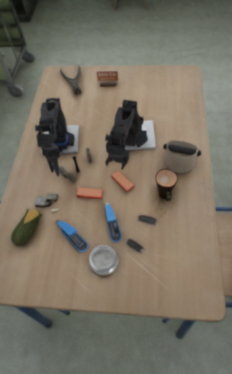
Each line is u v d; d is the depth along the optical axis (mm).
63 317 1690
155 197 1188
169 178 1102
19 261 1087
